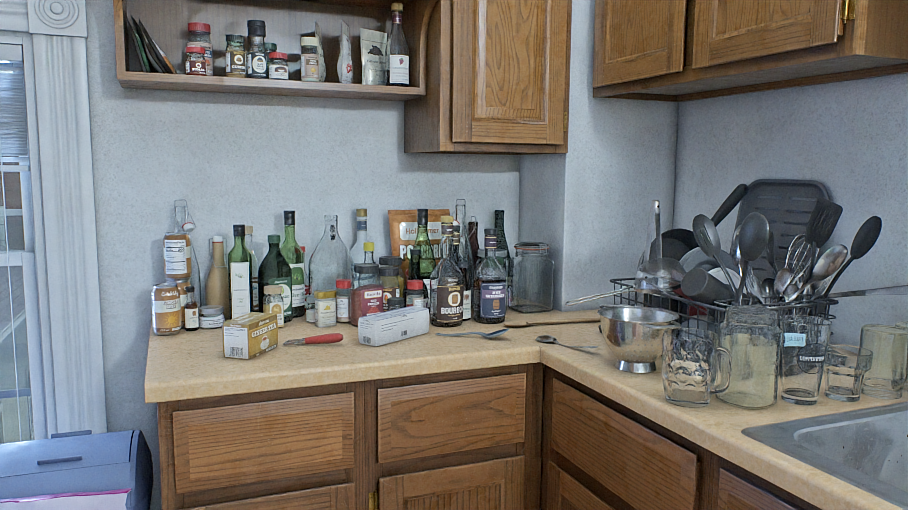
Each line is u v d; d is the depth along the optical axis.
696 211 2.075
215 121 1.916
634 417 1.362
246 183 1.965
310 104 2.005
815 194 1.686
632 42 1.808
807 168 1.710
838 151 1.629
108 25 1.793
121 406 1.913
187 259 1.785
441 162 2.174
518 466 1.668
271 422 1.435
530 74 1.893
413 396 1.547
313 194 2.039
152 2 1.817
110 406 1.903
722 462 1.145
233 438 1.410
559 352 1.599
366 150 2.081
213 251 1.900
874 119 1.543
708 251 1.491
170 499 1.399
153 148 1.866
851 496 0.903
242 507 1.433
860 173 1.579
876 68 1.512
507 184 2.267
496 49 1.848
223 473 1.411
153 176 1.875
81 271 1.825
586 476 1.531
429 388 1.562
